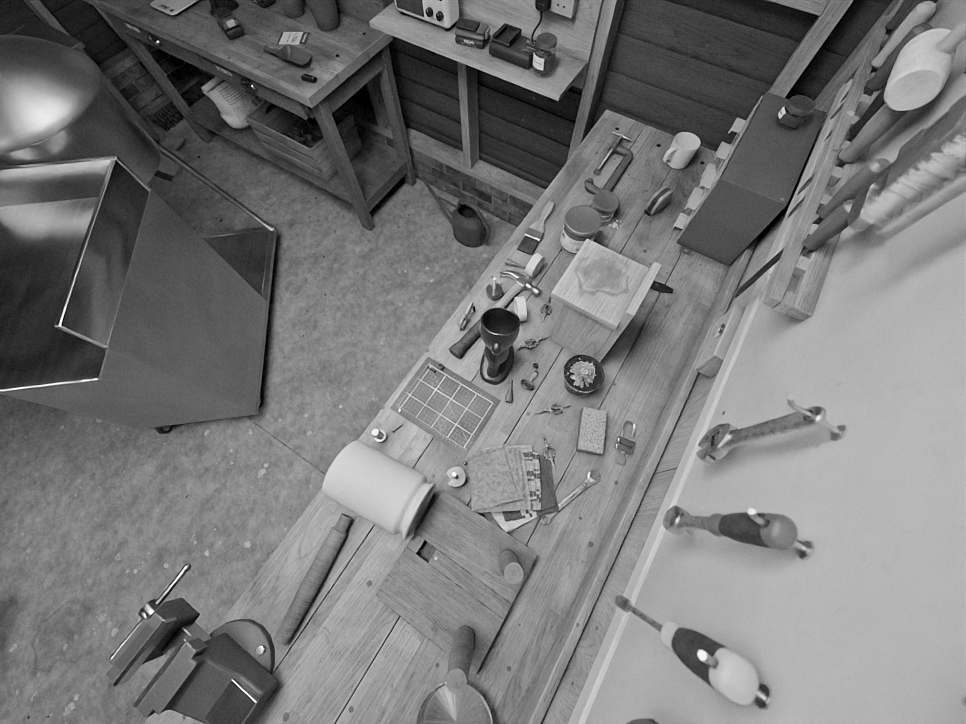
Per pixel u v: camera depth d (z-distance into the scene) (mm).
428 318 2149
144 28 1834
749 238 1081
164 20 1794
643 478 878
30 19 2278
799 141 1042
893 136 607
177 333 1382
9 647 1578
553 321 1124
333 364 2048
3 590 1656
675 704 378
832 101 1135
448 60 1842
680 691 382
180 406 1609
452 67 1864
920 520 258
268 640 821
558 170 2000
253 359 1851
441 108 2103
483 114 1975
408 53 1939
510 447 968
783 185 982
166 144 2697
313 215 2439
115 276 1158
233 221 2427
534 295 1144
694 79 1365
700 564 468
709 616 402
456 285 2230
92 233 1101
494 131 2032
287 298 2207
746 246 1105
